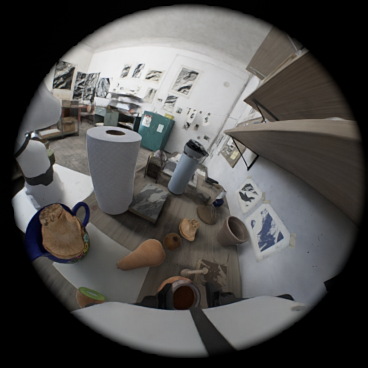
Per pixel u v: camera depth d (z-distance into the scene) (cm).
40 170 9.4
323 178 7.5
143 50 131.9
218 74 170.5
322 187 9.5
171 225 30.1
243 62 124.1
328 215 8.5
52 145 82.8
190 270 18.2
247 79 154.5
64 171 26.6
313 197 14.2
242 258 28.1
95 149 11.5
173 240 23.0
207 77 181.3
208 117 183.0
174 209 36.5
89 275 8.2
